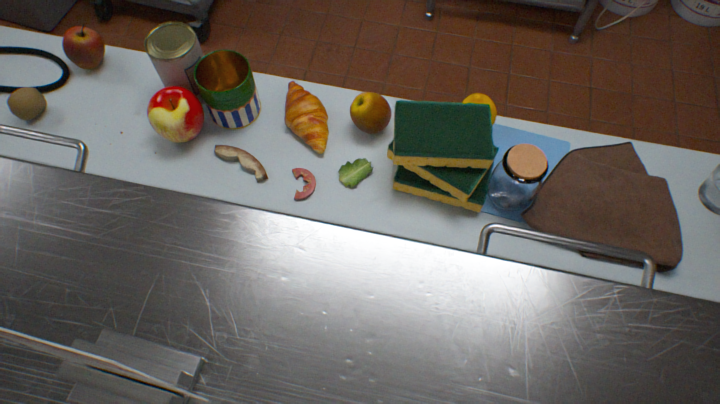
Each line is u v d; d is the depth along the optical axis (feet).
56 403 1.117
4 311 1.209
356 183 2.439
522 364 1.162
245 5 7.369
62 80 2.704
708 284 2.244
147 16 7.251
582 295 1.238
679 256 2.218
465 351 1.174
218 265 1.265
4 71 2.764
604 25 7.238
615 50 7.020
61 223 1.315
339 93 2.716
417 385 1.139
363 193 2.438
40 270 1.256
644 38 7.136
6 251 1.278
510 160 2.170
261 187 2.449
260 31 7.145
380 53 6.970
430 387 1.137
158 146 2.552
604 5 7.378
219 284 1.243
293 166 2.505
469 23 7.243
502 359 1.167
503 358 1.168
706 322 1.210
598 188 2.353
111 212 1.330
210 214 1.330
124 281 1.245
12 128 2.275
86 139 2.567
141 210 1.334
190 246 1.288
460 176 2.237
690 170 2.511
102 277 1.249
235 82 2.683
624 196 2.351
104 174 2.475
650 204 2.329
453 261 1.275
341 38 7.089
